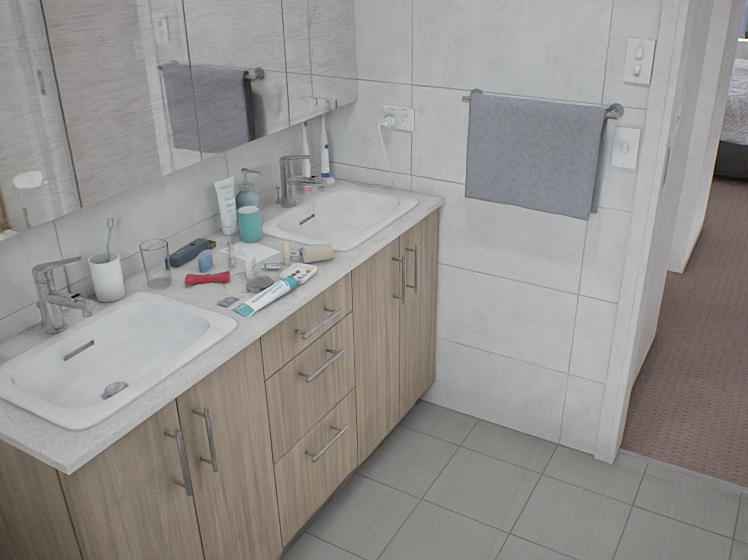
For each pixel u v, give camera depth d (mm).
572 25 1963
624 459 2472
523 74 2088
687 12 1797
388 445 2565
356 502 2314
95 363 1659
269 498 1851
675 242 3710
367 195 2397
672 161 2467
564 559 2088
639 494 2318
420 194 2395
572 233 2207
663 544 2128
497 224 2328
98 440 1278
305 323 1821
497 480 2393
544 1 1975
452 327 2586
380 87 2347
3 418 1338
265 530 1868
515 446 2546
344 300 1971
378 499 2325
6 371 1466
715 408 2716
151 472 1435
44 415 1333
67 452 1249
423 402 2791
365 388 2202
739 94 4807
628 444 2542
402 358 2397
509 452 2518
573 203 2076
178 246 2020
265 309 1703
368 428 2284
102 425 1316
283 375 1784
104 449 1310
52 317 1599
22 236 1582
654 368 2968
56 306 1597
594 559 2085
